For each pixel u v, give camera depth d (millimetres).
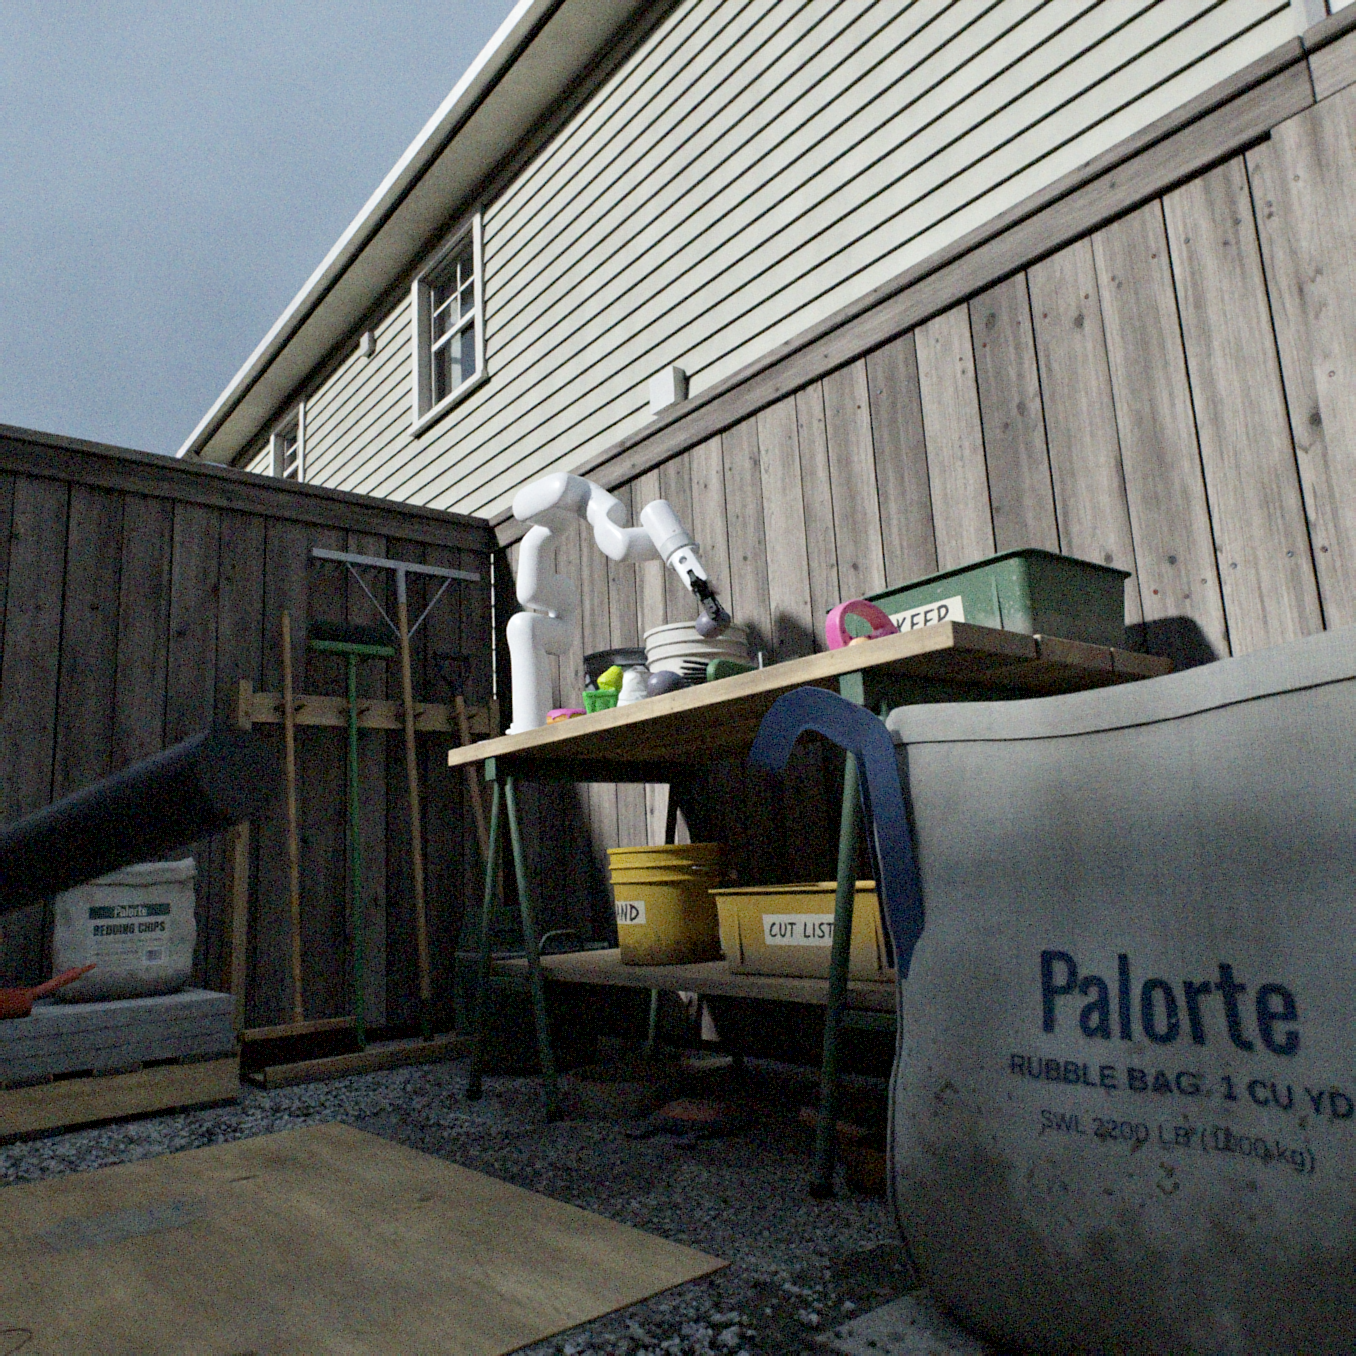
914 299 2304
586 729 2029
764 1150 1794
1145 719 925
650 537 2238
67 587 2899
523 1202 1560
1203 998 864
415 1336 1116
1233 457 1755
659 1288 1212
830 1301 1157
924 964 1091
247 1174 1792
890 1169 1147
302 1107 2356
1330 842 808
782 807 2532
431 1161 1816
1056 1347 958
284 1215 1556
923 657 1431
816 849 2434
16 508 2853
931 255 2258
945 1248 1063
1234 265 1777
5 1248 1471
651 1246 1349
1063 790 986
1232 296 1776
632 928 2125
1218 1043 854
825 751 2435
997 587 1620
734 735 2170
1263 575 1703
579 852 3208
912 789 1151
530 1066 2611
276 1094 2494
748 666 1885
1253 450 1730
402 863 3378
